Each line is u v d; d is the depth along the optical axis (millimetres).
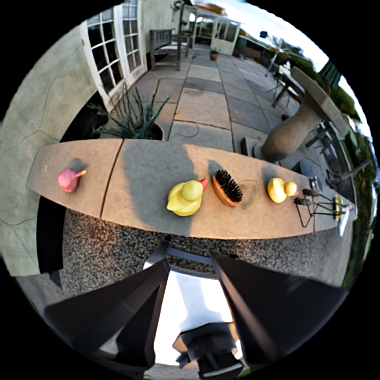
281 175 347
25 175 243
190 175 319
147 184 304
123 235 674
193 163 330
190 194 220
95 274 564
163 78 1375
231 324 166
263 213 303
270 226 294
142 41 818
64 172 225
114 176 304
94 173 302
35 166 285
